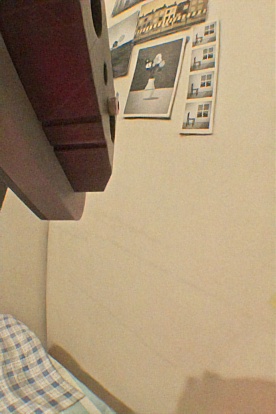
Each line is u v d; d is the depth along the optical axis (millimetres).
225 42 204
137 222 310
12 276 488
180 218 258
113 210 348
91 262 396
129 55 320
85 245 410
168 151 271
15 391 230
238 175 206
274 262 178
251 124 194
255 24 173
